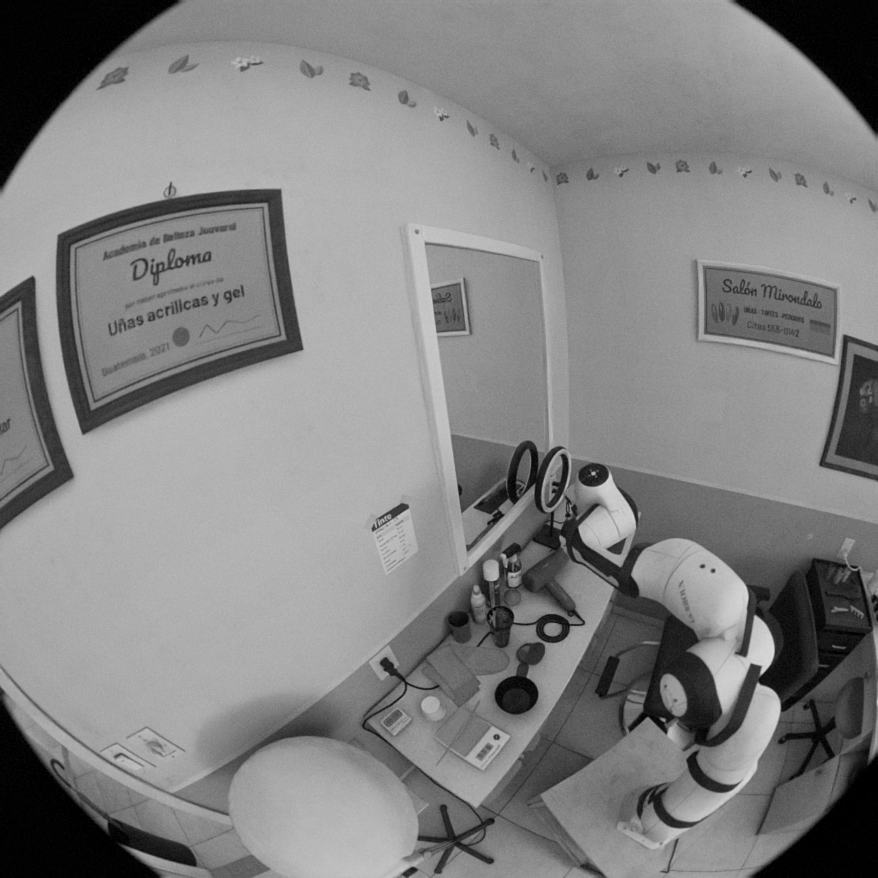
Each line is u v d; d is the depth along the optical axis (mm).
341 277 450
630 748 502
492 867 424
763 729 136
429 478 710
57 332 135
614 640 1449
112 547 228
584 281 1093
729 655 235
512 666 758
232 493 376
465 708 640
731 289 730
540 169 886
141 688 220
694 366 942
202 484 338
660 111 411
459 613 876
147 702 221
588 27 172
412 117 441
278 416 419
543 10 148
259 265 334
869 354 376
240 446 378
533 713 610
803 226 415
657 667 854
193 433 321
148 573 271
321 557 512
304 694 494
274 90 224
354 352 502
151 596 271
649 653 1300
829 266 402
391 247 509
